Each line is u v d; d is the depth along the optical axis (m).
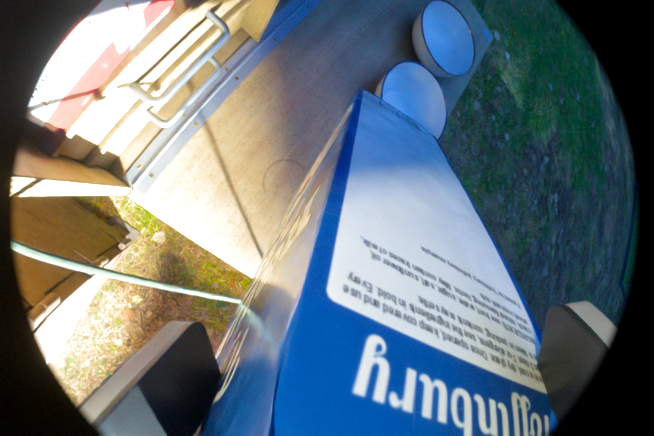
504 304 0.066
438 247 0.069
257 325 0.053
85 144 0.218
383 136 0.122
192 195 0.366
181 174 0.359
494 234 1.824
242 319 0.087
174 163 0.354
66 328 0.524
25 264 0.309
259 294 0.077
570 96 2.352
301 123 0.428
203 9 0.232
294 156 0.426
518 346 0.056
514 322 0.062
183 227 0.364
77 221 0.607
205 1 0.208
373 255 0.053
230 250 0.393
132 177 0.332
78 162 0.226
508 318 0.062
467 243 0.081
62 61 0.117
